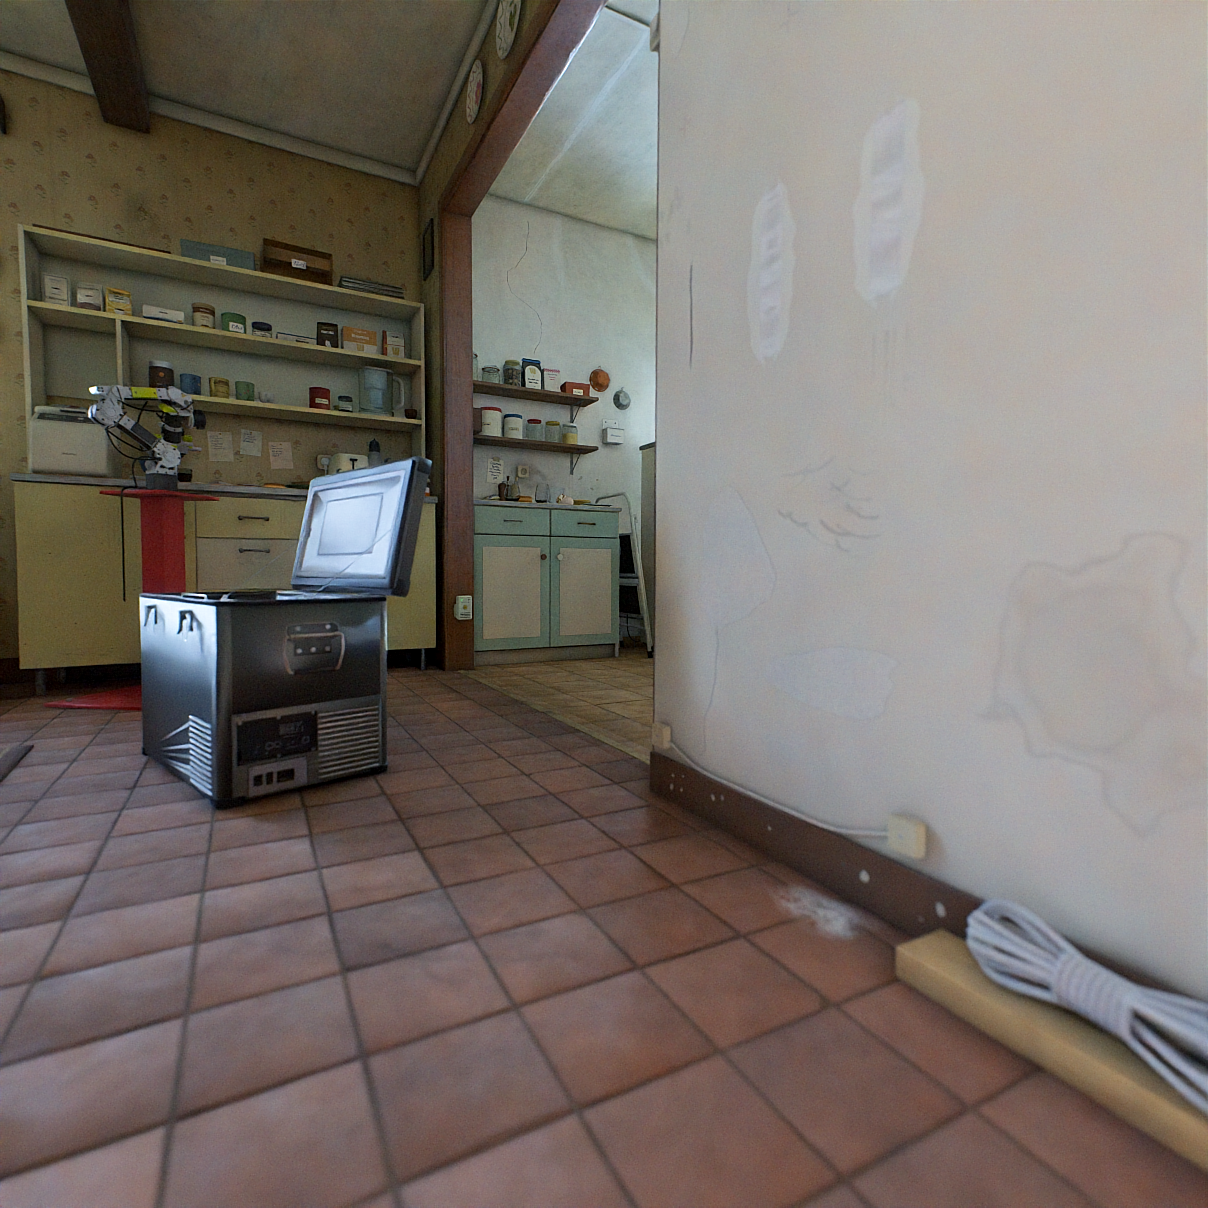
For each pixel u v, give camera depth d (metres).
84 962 0.880
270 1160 0.588
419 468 1.723
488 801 1.472
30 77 2.938
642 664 3.609
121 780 1.622
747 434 1.249
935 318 0.911
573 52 2.270
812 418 1.107
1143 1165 0.592
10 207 2.924
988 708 0.853
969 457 0.870
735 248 1.274
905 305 0.951
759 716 1.231
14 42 2.844
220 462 3.304
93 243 2.856
